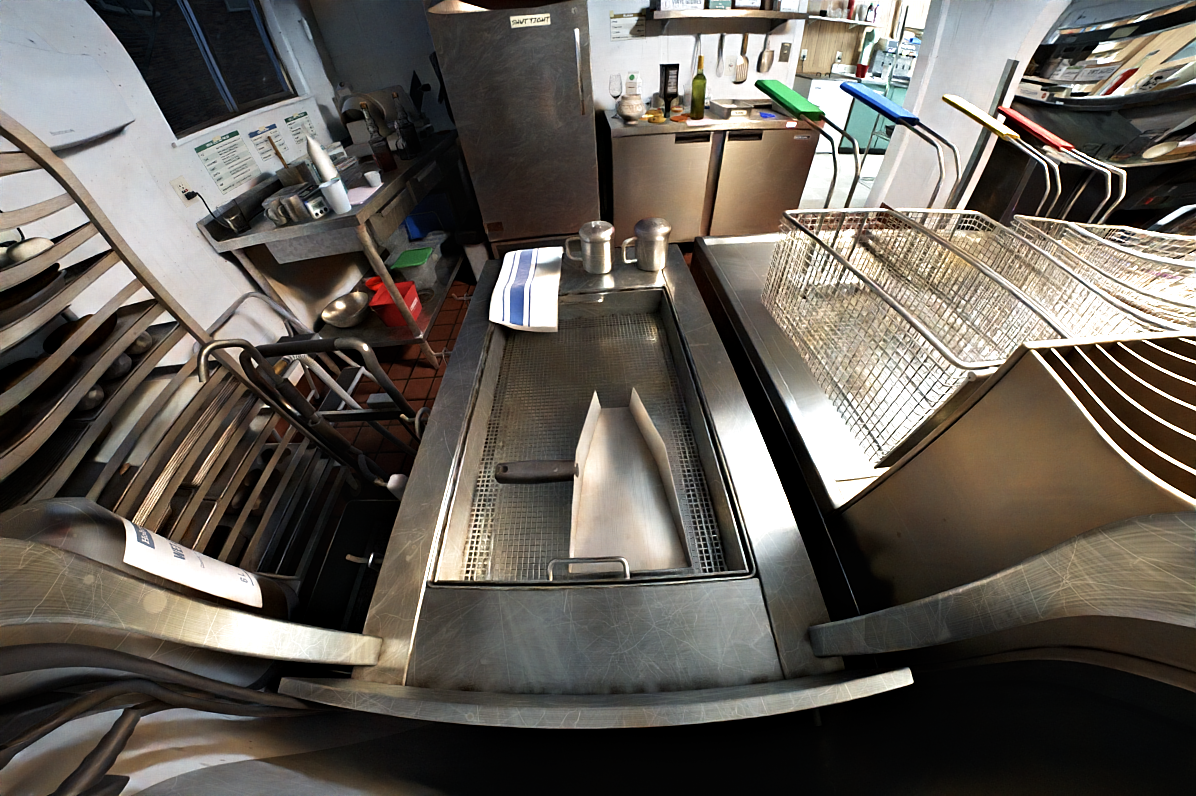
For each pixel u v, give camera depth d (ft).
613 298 2.185
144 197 3.089
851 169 11.707
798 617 0.908
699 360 1.657
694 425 1.598
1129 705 0.700
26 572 0.266
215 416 2.657
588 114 5.112
